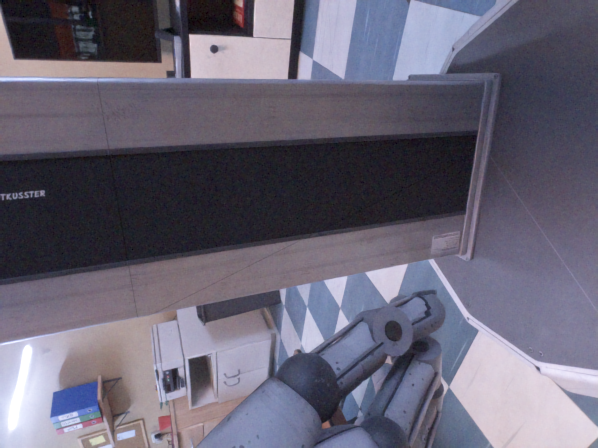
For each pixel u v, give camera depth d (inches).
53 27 61.52
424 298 5.94
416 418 5.18
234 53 65.16
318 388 4.71
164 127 16.00
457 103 21.41
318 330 79.00
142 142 15.85
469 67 23.50
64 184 15.21
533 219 20.81
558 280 19.93
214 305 94.00
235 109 16.88
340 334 5.41
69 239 15.88
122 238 16.67
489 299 24.25
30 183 14.76
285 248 19.97
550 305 20.51
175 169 16.66
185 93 15.91
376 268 22.77
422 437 5.75
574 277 19.15
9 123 13.96
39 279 15.86
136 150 15.79
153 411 136.84
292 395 4.56
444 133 21.61
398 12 44.27
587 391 21.19
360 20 51.54
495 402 37.99
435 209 23.13
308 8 65.41
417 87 20.10
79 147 15.03
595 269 18.19
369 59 50.72
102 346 111.83
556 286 20.07
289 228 19.69
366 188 20.76
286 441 4.19
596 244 18.02
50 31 61.65
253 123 17.37
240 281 19.54
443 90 20.79
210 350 101.20
